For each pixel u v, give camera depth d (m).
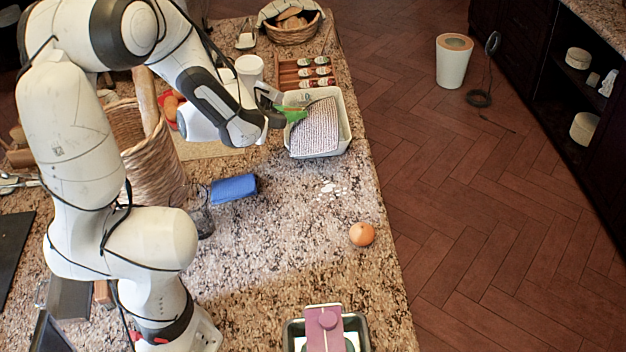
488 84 3.018
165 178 1.050
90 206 0.538
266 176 1.204
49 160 0.489
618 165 1.816
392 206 2.280
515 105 2.828
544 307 1.789
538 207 2.195
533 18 2.417
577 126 2.295
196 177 1.220
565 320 1.730
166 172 1.046
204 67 0.697
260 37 1.795
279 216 1.099
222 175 1.219
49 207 1.175
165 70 0.677
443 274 1.966
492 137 2.611
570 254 1.968
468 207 2.236
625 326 1.661
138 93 0.942
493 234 2.100
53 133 0.472
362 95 3.004
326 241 1.034
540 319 1.751
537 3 2.343
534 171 2.382
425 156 2.531
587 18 1.843
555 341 1.669
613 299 1.764
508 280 1.908
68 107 0.472
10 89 3.557
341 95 1.341
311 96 1.330
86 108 0.493
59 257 0.593
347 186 1.156
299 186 1.168
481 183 2.348
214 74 0.726
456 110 2.822
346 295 0.928
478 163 2.460
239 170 1.228
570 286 1.845
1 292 0.957
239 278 0.976
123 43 0.474
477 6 3.223
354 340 0.843
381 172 2.463
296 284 0.956
